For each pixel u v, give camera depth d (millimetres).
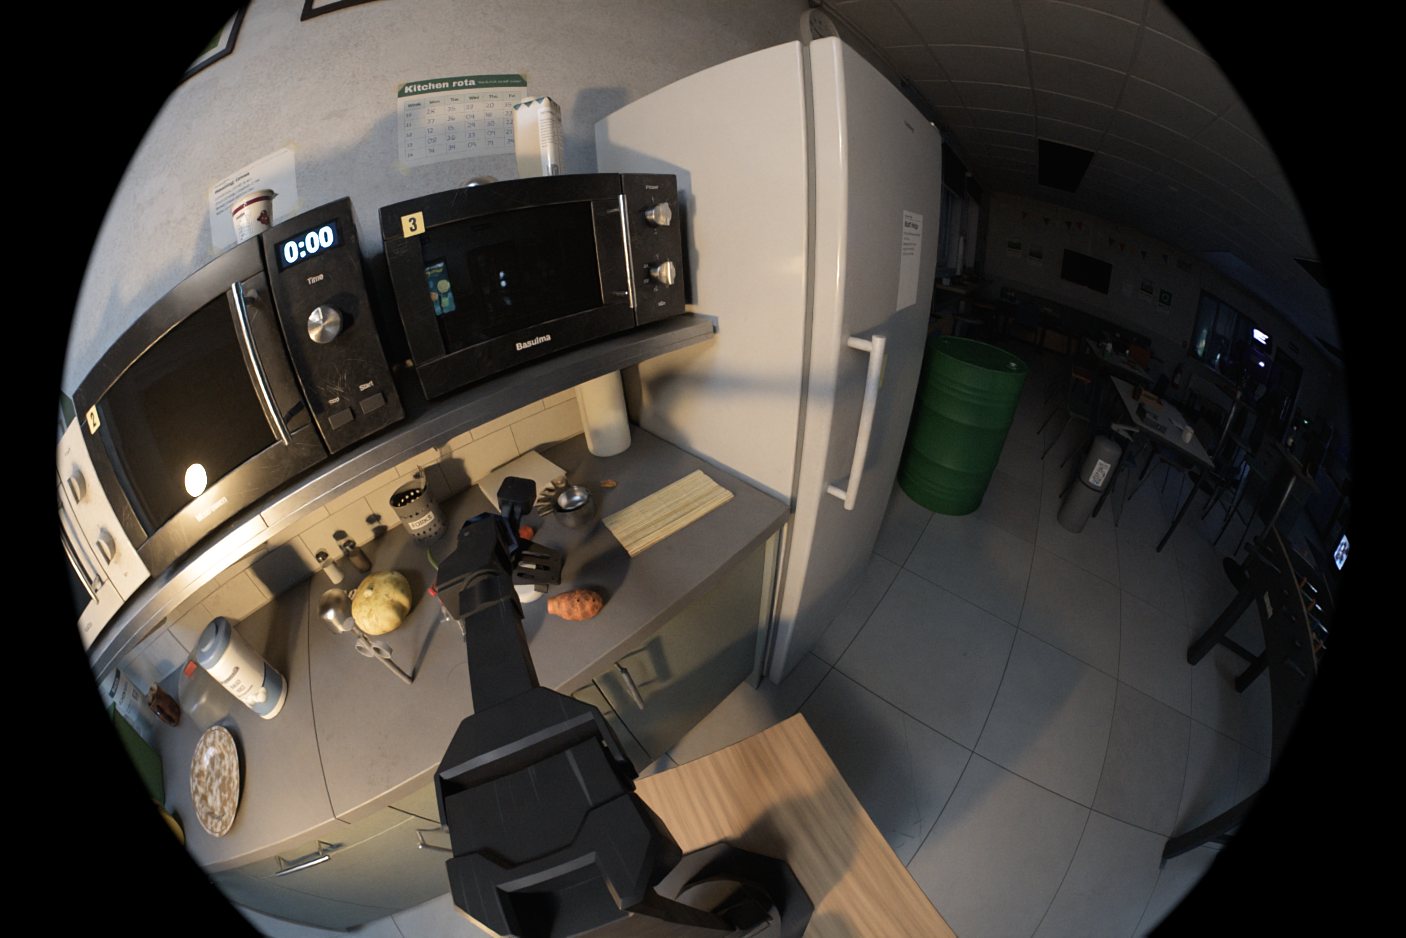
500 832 94
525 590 548
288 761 220
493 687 179
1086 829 424
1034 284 4798
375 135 372
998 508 1914
